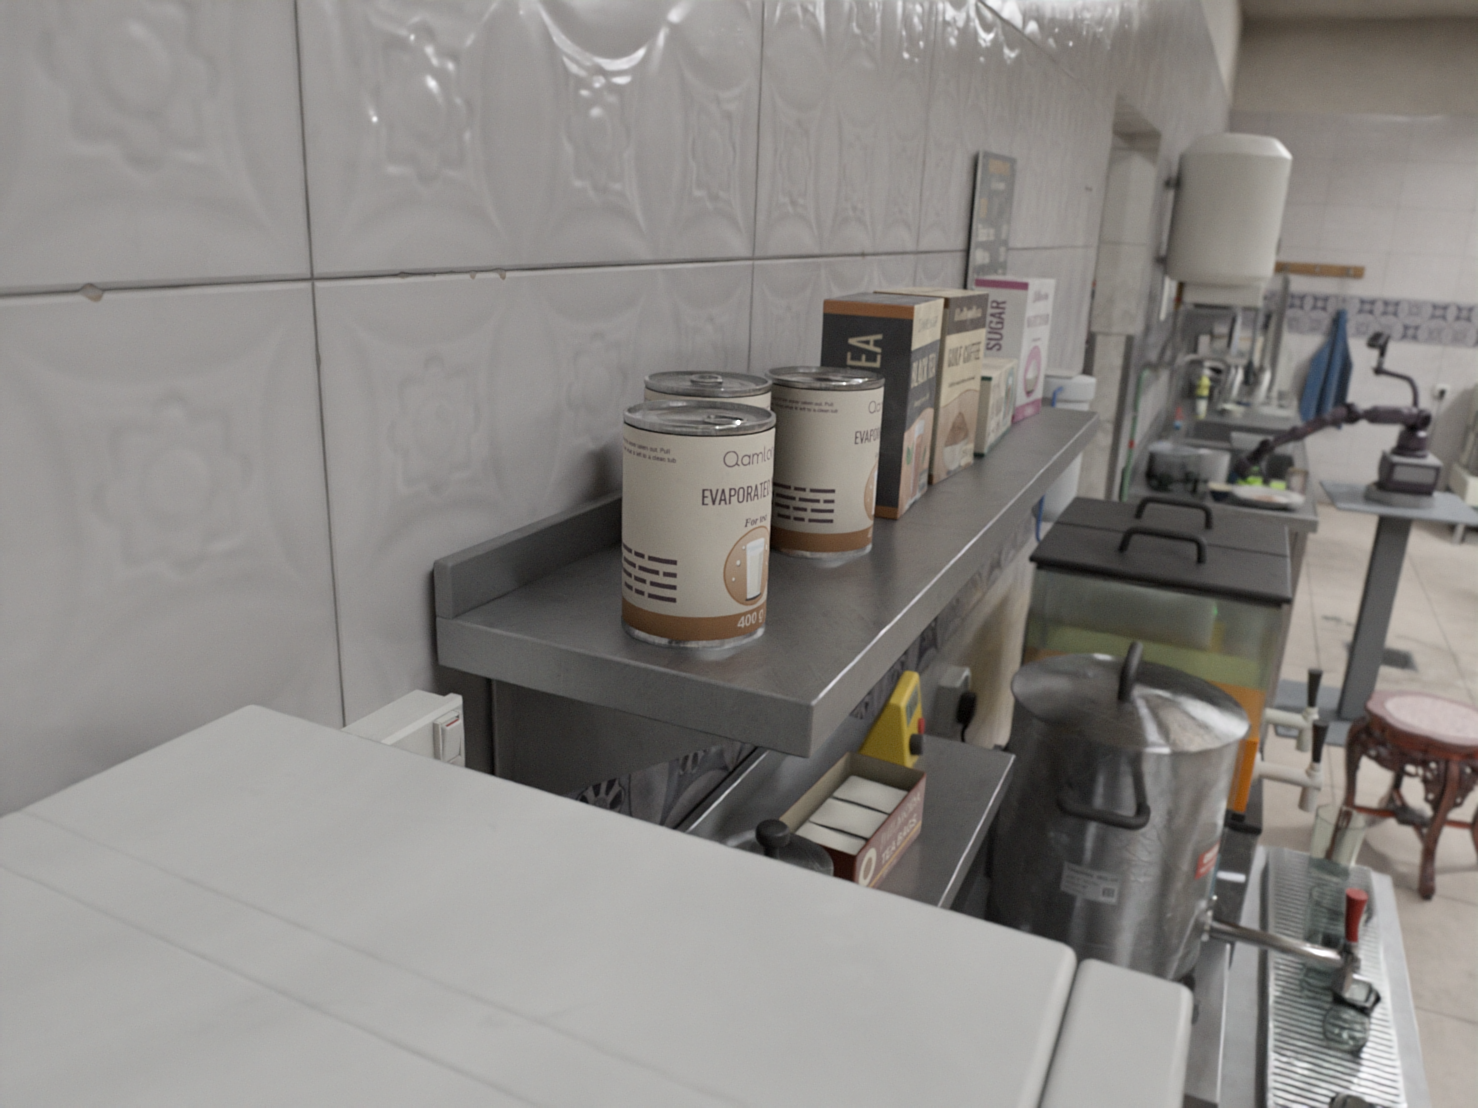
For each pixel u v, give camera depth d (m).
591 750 0.612
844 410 0.650
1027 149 1.691
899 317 0.733
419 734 0.525
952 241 1.374
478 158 0.542
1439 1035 2.606
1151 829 1.126
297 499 0.471
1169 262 3.980
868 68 1.011
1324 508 7.794
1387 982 1.409
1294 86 7.378
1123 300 3.667
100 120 0.364
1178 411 5.532
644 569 0.525
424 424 0.537
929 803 0.986
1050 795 1.167
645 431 0.506
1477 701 4.566
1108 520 1.596
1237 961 1.487
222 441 0.431
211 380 0.421
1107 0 2.156
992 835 1.526
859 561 0.676
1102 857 1.146
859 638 0.552
